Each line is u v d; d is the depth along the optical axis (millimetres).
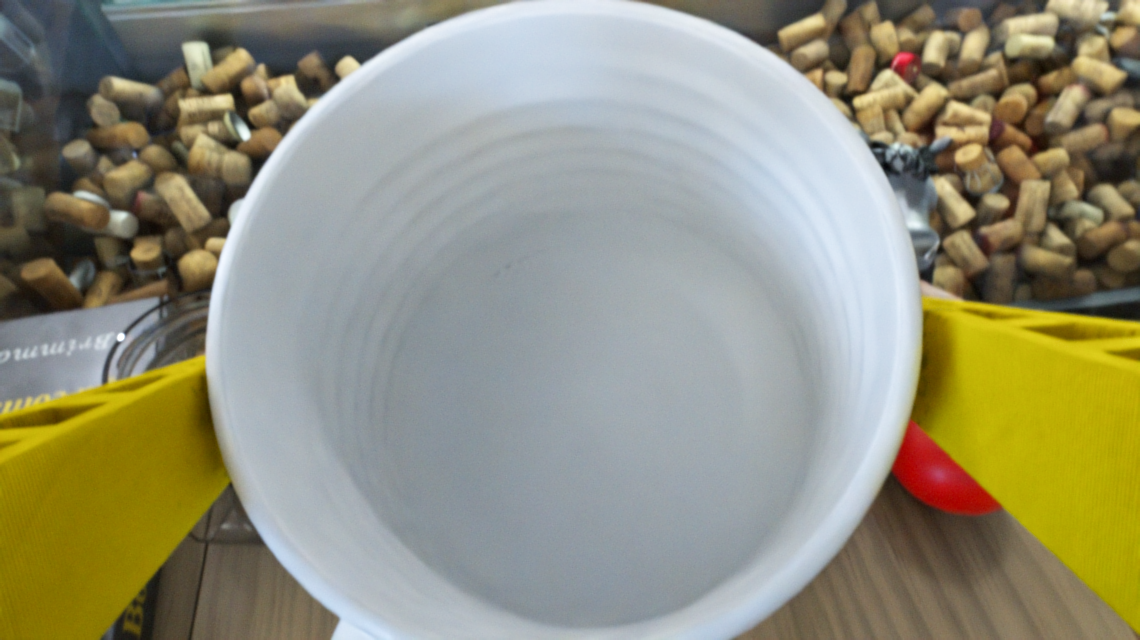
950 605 304
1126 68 712
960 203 652
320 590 74
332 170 101
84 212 608
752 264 142
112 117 660
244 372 88
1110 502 58
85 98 813
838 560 315
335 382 117
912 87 746
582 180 141
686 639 69
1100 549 60
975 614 302
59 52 693
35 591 58
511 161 130
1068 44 770
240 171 639
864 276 89
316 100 691
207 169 635
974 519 326
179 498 79
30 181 656
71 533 62
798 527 82
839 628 298
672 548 140
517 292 162
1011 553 317
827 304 111
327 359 115
